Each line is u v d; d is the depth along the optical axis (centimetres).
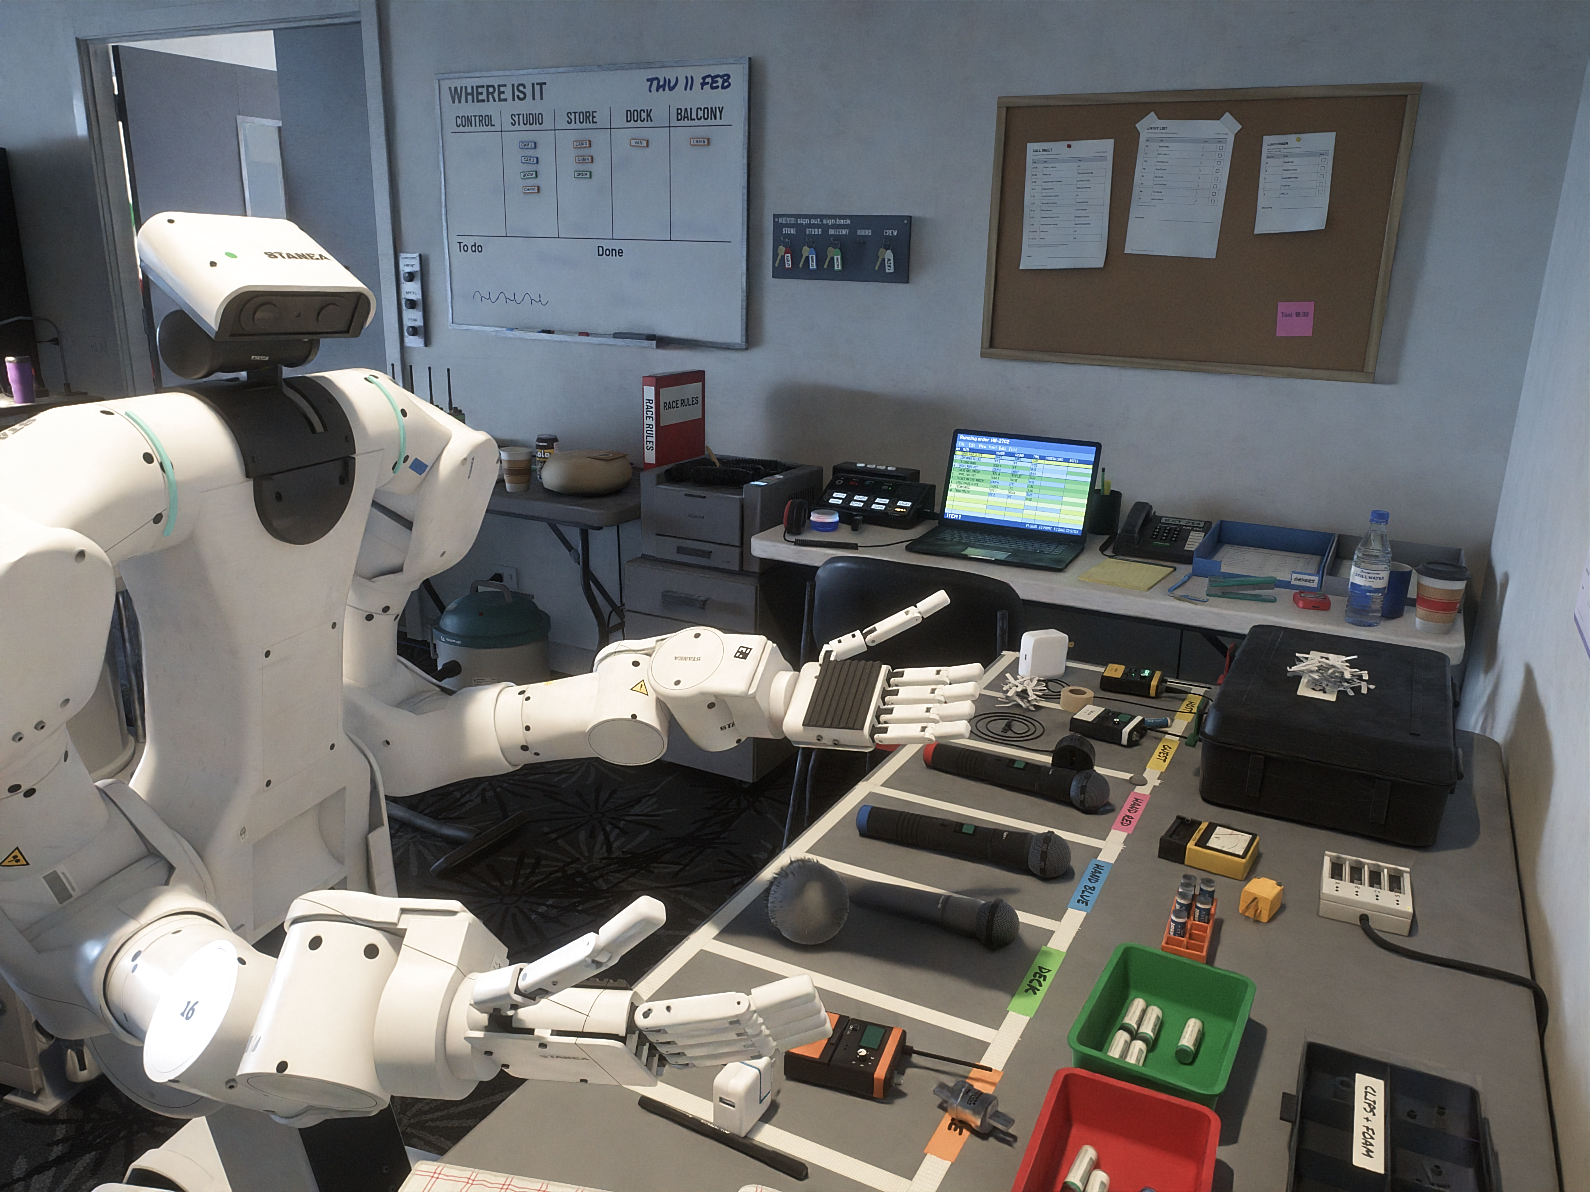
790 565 279.8
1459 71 243.1
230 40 569.1
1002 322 298.9
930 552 263.6
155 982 67.9
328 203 403.9
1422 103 247.4
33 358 473.9
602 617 330.0
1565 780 123.8
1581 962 101.7
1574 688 127.8
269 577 85.3
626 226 343.2
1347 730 138.0
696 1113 92.7
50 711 71.1
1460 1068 100.3
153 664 88.2
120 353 465.9
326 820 102.0
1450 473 261.7
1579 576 137.2
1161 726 170.5
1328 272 262.1
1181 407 284.9
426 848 280.8
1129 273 281.8
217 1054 61.6
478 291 374.4
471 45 354.5
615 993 56.9
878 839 136.7
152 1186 141.8
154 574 83.0
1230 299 272.8
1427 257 253.7
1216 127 265.3
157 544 76.6
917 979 110.6
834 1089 95.9
